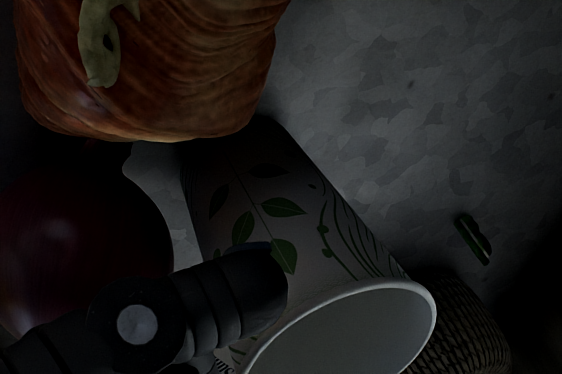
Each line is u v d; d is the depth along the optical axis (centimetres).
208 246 32.5
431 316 31.0
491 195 47.3
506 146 44.7
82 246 28.2
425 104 39.8
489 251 46.6
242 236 30.9
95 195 29.3
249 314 20.6
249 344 28.5
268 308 20.8
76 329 18.9
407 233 46.4
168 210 37.7
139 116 23.1
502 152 44.9
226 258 20.9
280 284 21.1
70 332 18.9
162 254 30.7
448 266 50.6
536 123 44.4
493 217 48.9
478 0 36.5
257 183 32.3
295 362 34.1
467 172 44.8
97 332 19.0
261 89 26.2
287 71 34.9
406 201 44.4
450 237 48.5
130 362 19.0
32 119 31.4
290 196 31.5
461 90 40.1
